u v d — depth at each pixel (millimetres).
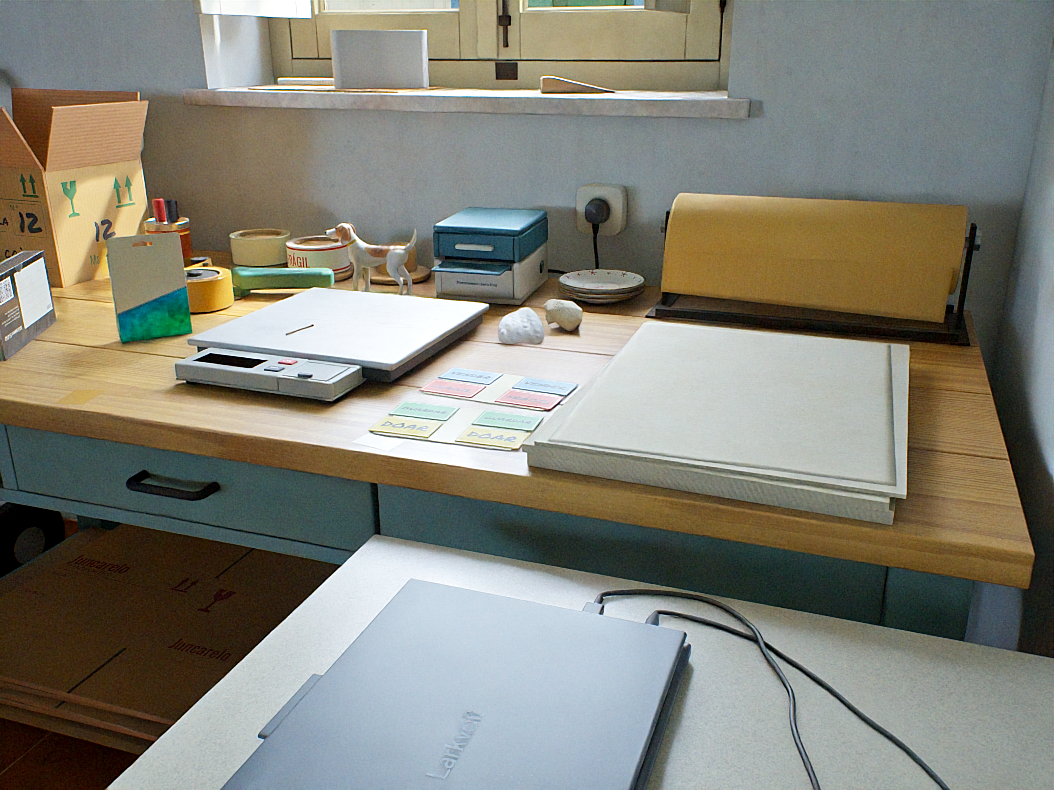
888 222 1336
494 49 1872
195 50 1860
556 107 1628
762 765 645
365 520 1068
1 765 1710
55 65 1980
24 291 1335
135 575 1870
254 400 1128
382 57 1794
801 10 1482
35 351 1308
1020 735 674
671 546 953
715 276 1426
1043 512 1036
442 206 1791
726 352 1206
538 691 681
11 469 1240
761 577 930
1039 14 1383
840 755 654
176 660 1613
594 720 652
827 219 1362
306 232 1909
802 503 858
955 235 1306
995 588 1280
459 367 1240
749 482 867
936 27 1430
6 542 2157
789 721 686
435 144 1755
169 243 1335
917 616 876
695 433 958
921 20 1433
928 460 963
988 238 1498
